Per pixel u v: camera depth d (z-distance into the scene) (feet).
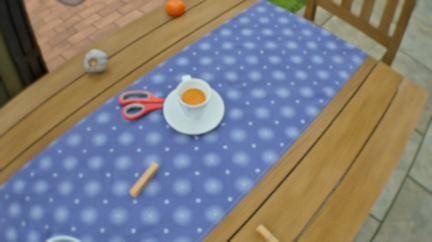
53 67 6.129
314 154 2.124
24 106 2.345
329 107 2.374
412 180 4.674
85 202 1.884
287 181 2.003
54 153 2.090
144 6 7.388
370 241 4.099
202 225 1.823
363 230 4.195
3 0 1.890
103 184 1.965
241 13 3.074
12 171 1.986
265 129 2.241
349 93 2.466
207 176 2.018
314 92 2.459
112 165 2.050
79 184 1.957
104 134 2.196
